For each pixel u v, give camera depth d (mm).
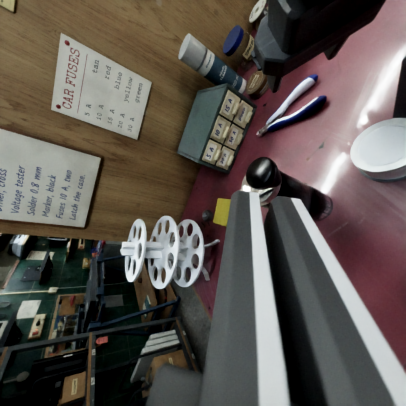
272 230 55
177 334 1909
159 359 1636
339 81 306
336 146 291
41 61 369
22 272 2473
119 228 585
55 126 418
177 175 605
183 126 551
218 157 450
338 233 268
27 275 2454
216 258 476
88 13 373
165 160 567
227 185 494
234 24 505
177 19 443
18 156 405
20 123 390
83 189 489
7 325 1694
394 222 223
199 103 490
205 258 514
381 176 227
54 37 365
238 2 488
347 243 257
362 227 247
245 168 450
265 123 423
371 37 279
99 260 2254
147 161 543
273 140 396
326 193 291
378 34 273
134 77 447
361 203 252
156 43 443
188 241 479
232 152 474
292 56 179
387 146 212
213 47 503
